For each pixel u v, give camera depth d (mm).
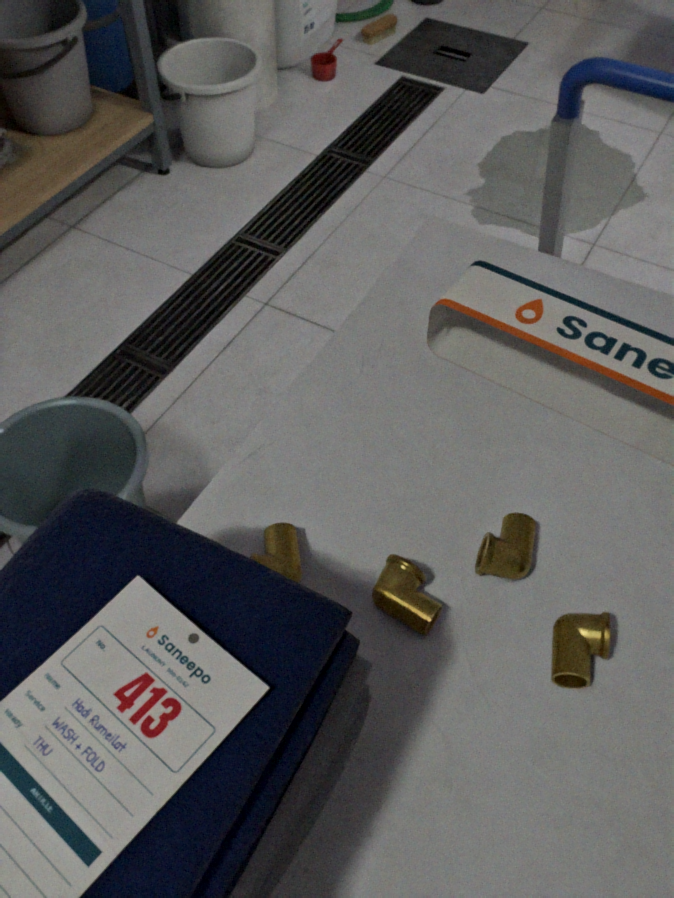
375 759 438
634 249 2099
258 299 1982
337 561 514
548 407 594
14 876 273
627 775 433
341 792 428
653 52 2757
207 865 279
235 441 1705
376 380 612
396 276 687
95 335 1905
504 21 2902
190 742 300
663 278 2027
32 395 1788
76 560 353
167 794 289
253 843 309
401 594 477
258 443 574
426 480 554
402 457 566
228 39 2265
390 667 471
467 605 495
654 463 562
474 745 443
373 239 2127
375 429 582
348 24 2891
